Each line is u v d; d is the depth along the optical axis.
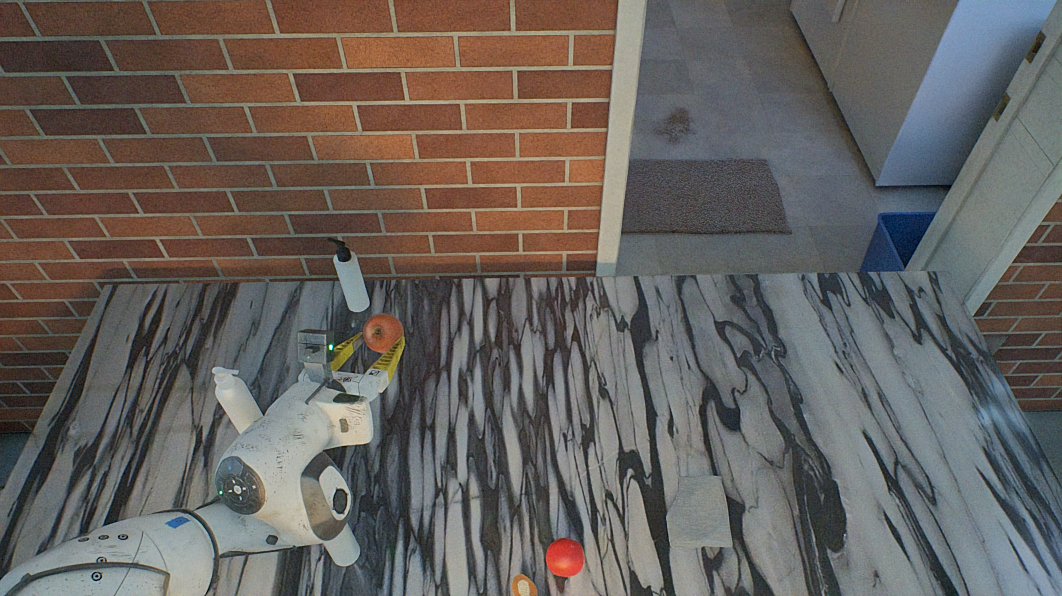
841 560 1.203
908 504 1.267
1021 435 1.356
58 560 0.603
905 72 2.661
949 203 1.885
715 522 1.221
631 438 1.350
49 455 1.324
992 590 1.171
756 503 1.267
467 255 1.665
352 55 1.270
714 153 3.096
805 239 2.760
